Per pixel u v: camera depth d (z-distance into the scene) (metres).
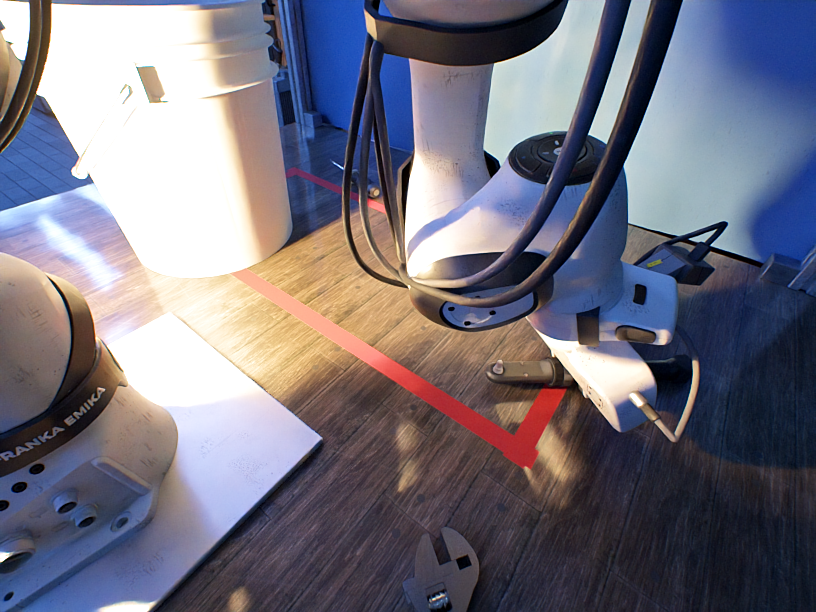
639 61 0.085
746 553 0.359
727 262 0.714
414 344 0.538
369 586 0.331
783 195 0.654
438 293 0.261
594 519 0.377
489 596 0.329
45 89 0.458
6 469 0.275
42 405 0.277
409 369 0.505
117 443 0.330
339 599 0.324
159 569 0.327
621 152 0.097
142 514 0.349
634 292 0.343
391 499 0.384
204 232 0.580
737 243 0.727
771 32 0.563
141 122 0.465
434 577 0.325
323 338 0.540
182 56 0.442
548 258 0.135
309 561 0.343
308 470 0.403
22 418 0.270
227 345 0.525
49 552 0.324
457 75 0.283
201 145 0.505
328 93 1.143
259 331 0.546
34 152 2.945
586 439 0.440
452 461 0.415
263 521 0.366
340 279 0.639
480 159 0.354
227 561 0.341
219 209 0.568
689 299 0.631
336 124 1.191
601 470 0.414
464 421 0.451
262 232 0.641
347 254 0.692
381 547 0.353
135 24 0.406
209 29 0.447
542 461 0.419
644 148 0.730
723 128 0.649
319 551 0.349
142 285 0.611
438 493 0.390
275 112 0.605
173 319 0.545
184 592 0.324
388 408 0.461
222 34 0.461
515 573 0.342
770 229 0.687
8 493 0.283
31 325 0.258
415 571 0.327
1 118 0.244
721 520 0.380
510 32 0.187
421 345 0.537
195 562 0.332
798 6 0.536
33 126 3.348
